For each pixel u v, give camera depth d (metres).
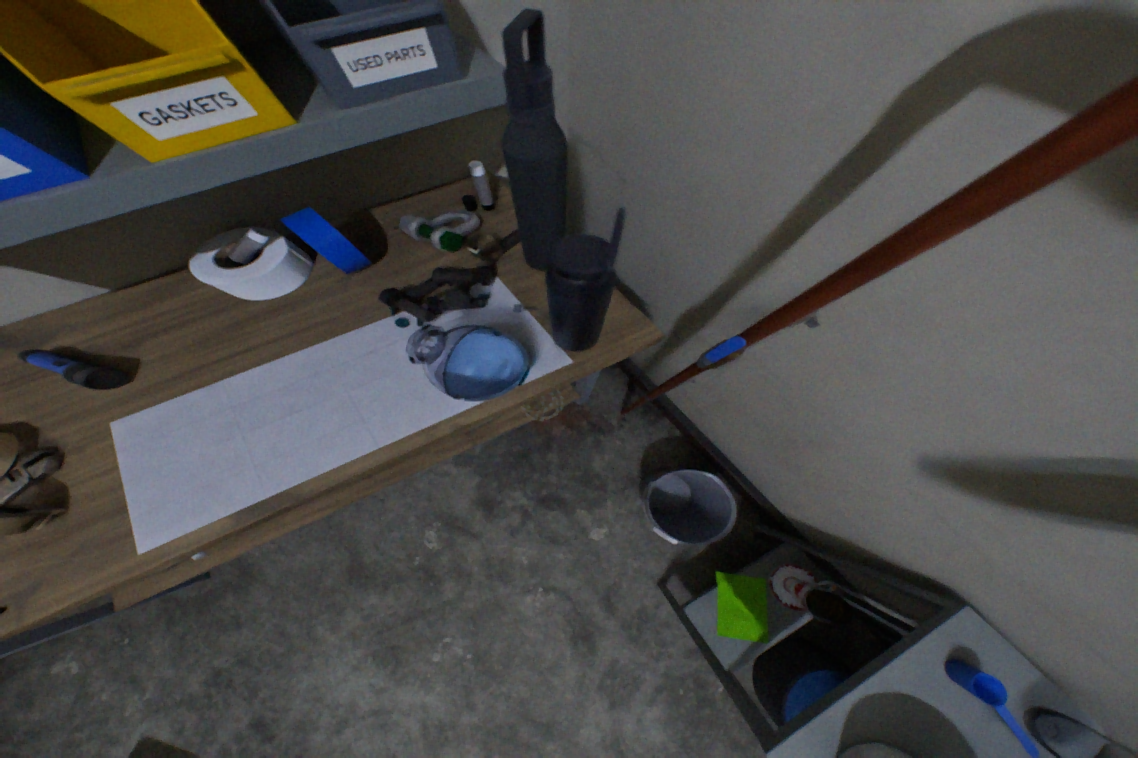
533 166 0.323
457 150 0.573
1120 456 0.291
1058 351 0.280
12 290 0.469
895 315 0.368
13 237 0.275
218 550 0.917
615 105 0.499
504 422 1.054
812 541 0.935
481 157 0.605
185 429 0.430
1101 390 0.275
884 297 0.365
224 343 0.483
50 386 0.459
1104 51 0.187
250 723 0.946
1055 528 0.375
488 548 1.119
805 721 0.493
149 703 0.968
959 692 0.501
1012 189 0.160
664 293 0.728
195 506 0.391
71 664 1.008
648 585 1.068
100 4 0.289
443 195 0.604
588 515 1.156
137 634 1.036
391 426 0.427
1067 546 0.377
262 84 0.263
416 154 0.548
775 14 0.289
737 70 0.339
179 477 0.405
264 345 0.480
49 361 0.439
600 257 0.267
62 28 0.291
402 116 0.321
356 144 0.325
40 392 0.455
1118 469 0.298
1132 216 0.212
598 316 0.352
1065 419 0.306
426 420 0.430
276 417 0.435
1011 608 0.503
